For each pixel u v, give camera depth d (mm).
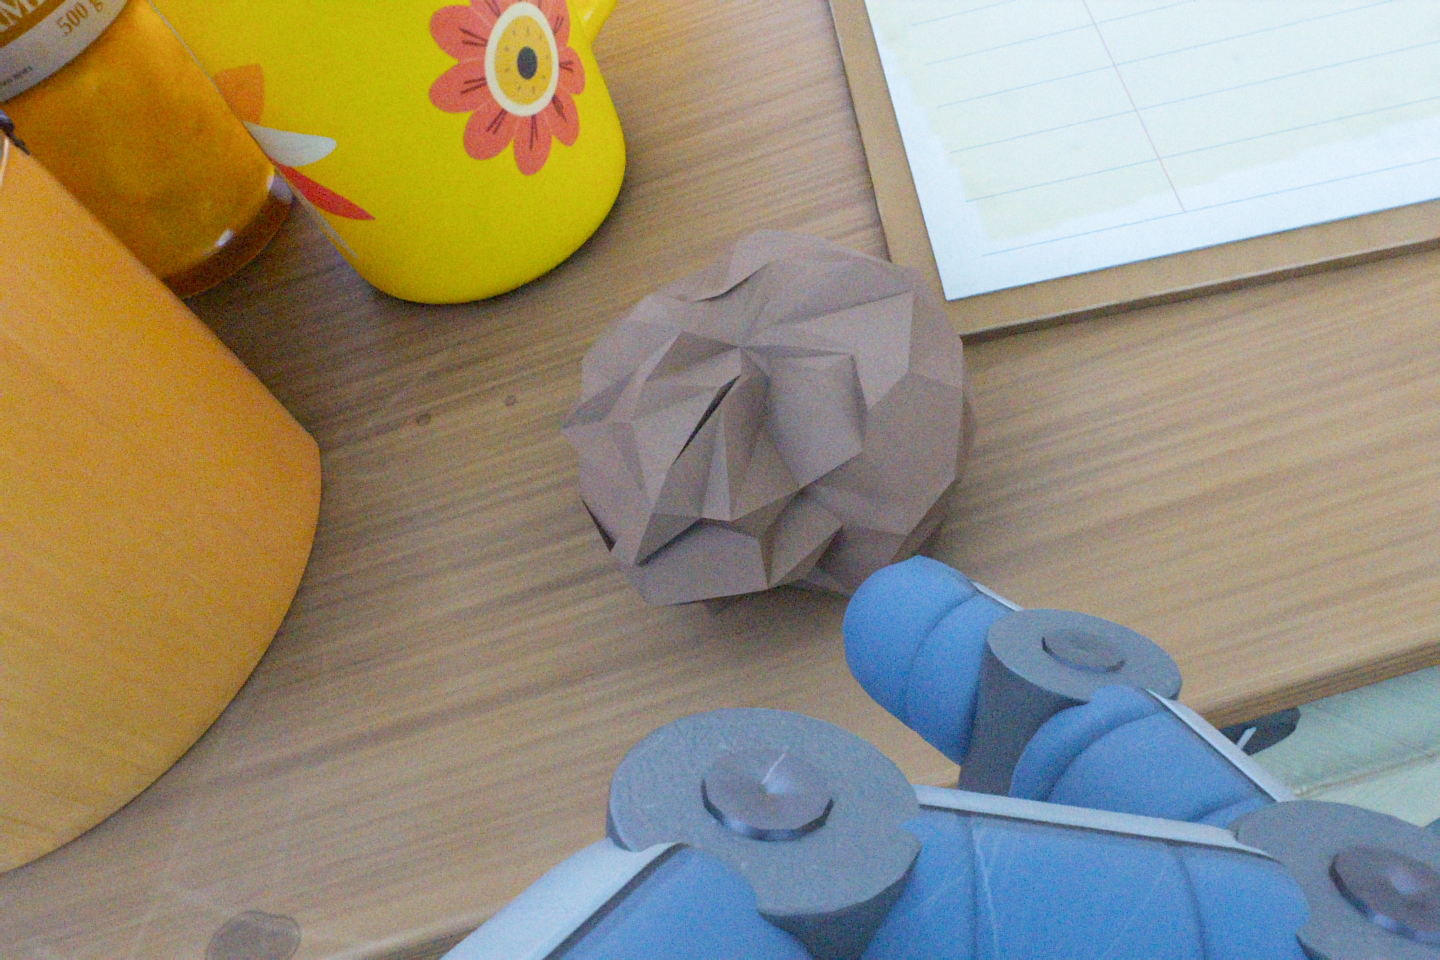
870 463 162
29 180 170
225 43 196
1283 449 194
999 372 217
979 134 249
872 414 158
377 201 228
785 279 175
